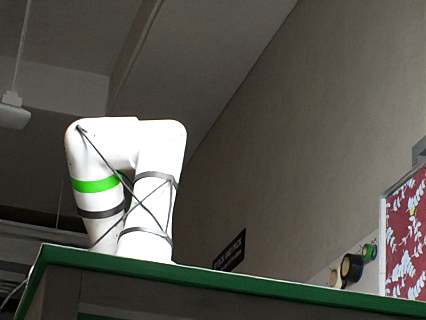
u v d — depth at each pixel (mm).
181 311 1264
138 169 2299
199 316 1268
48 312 1215
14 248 9003
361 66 4567
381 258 3413
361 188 4314
